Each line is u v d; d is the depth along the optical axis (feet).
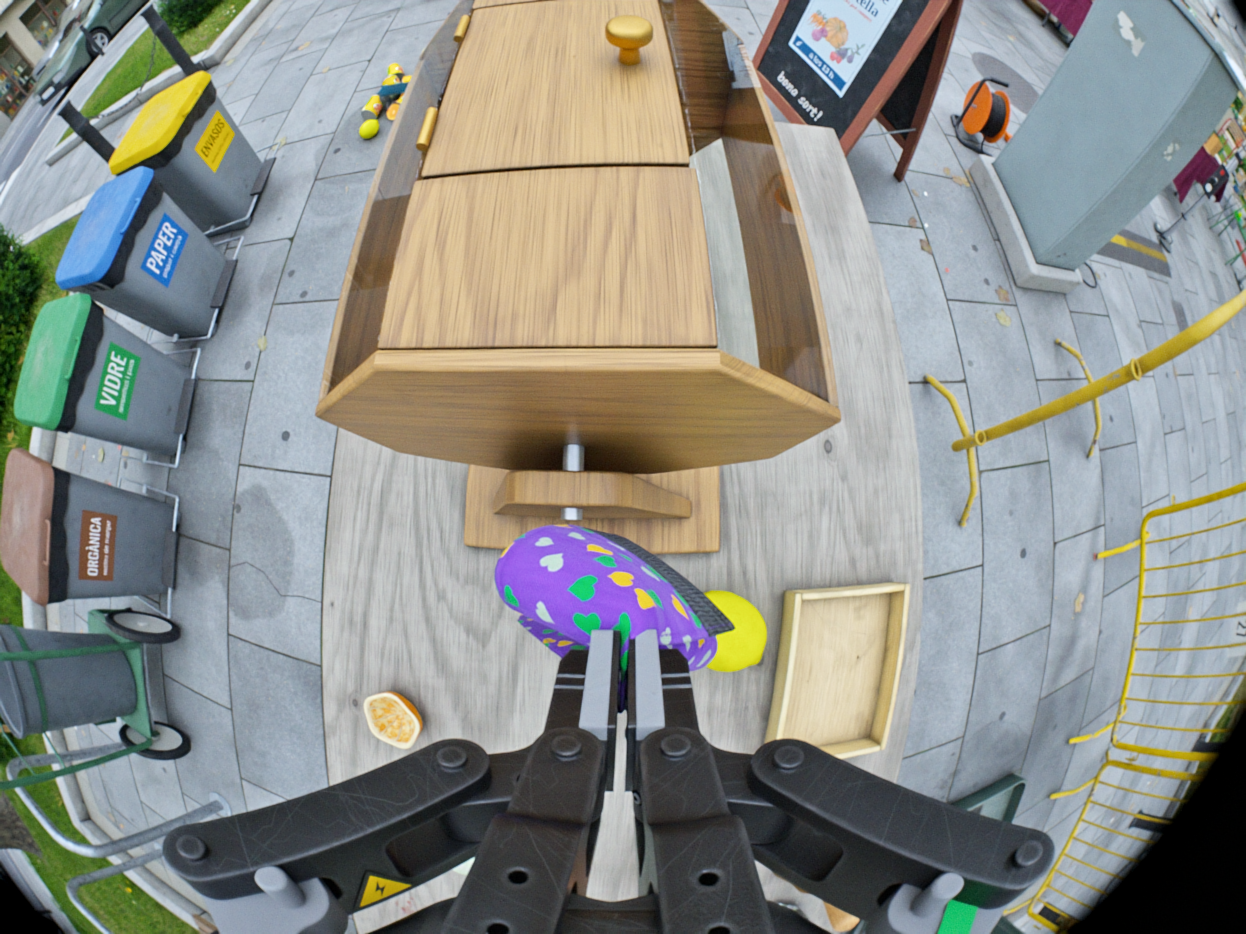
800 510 1.503
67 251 3.305
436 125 0.630
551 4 0.731
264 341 4.931
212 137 4.497
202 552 4.136
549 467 1.207
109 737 3.173
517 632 1.468
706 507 1.489
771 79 4.599
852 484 1.506
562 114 0.608
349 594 1.558
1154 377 3.314
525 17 0.720
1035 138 3.361
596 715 0.238
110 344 3.384
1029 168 3.625
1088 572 2.832
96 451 4.763
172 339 5.182
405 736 1.298
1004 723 2.493
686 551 1.449
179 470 4.506
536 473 0.774
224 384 4.817
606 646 0.315
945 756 2.558
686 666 0.297
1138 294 3.781
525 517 1.542
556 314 0.502
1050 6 5.693
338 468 1.732
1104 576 2.726
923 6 2.417
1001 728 2.480
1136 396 3.332
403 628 1.501
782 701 1.187
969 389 3.871
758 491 1.546
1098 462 3.243
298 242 5.388
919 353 4.078
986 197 4.507
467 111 0.633
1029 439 3.564
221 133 4.652
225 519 4.247
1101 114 2.114
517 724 1.347
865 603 1.337
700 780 0.172
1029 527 3.251
